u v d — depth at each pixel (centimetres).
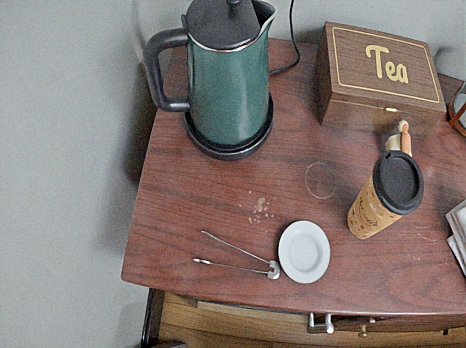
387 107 52.0
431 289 47.4
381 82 52.3
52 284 50.6
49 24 43.1
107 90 67.9
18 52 36.9
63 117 51.4
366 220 44.7
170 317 127.5
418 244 50.6
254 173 56.0
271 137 58.8
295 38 71.4
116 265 81.5
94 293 68.4
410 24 60.7
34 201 44.7
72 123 54.7
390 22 61.8
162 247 50.9
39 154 45.3
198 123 53.4
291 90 63.0
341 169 56.3
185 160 57.0
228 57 40.1
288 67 64.7
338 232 51.8
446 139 59.1
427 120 53.4
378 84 52.1
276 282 48.8
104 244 73.3
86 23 54.4
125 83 77.5
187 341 123.8
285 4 63.9
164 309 128.7
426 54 55.6
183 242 51.3
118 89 73.7
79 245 60.8
